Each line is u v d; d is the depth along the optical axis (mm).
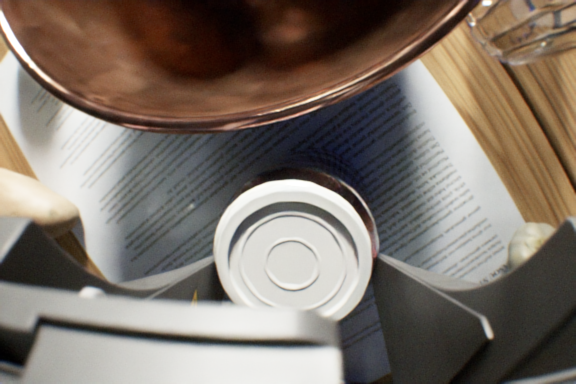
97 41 171
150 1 203
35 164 273
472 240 230
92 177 265
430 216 232
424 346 88
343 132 231
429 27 107
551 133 210
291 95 137
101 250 276
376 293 141
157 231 264
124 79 161
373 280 148
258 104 136
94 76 151
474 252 231
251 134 240
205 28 208
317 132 234
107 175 262
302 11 205
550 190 216
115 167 260
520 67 206
